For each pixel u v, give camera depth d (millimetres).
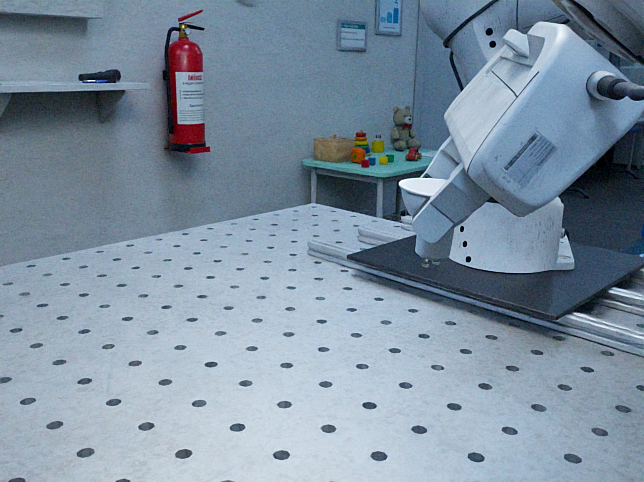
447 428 508
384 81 3720
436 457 471
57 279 828
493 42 761
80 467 452
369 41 3551
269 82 3059
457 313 741
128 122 2544
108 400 540
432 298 786
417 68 3920
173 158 2735
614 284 781
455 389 569
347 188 3655
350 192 3682
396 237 977
